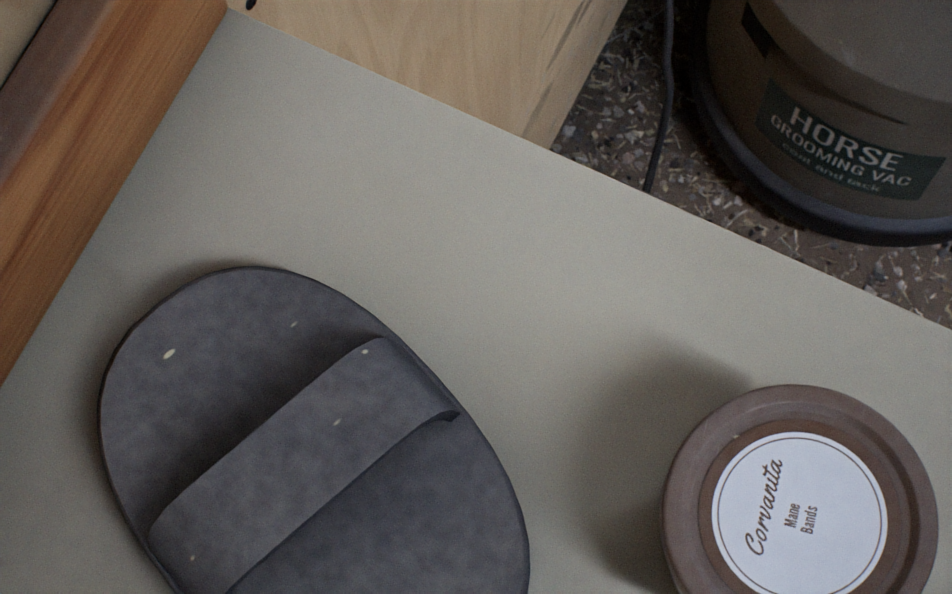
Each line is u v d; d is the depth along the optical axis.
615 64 1.412
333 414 0.403
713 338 0.455
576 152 1.389
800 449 0.387
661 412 0.449
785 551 0.380
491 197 0.471
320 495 0.397
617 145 1.389
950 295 1.334
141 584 0.442
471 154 0.476
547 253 0.465
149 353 0.439
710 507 0.384
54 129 0.418
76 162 0.439
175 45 0.467
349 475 0.399
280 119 0.482
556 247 0.466
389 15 0.712
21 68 0.414
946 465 0.441
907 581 0.375
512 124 1.091
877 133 1.113
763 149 1.258
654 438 0.447
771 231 1.358
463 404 0.453
